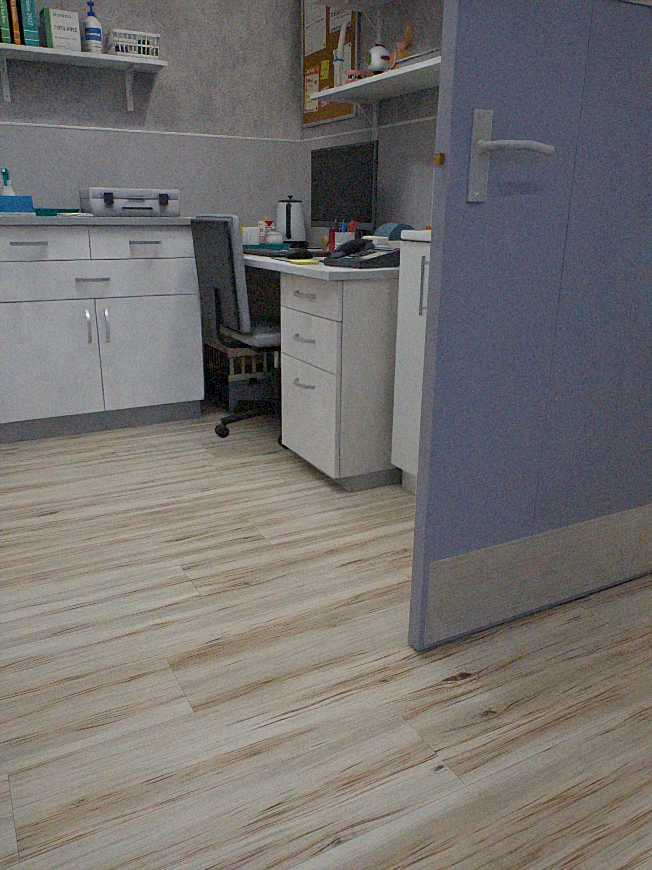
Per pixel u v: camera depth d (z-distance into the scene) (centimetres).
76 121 298.1
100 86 298.6
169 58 308.3
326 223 301.0
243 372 326.2
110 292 280.3
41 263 265.3
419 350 212.1
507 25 117.0
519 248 131.9
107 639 154.8
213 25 313.0
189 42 310.3
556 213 133.8
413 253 207.9
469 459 141.4
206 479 247.4
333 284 214.4
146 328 291.2
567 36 123.4
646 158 140.9
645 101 136.4
